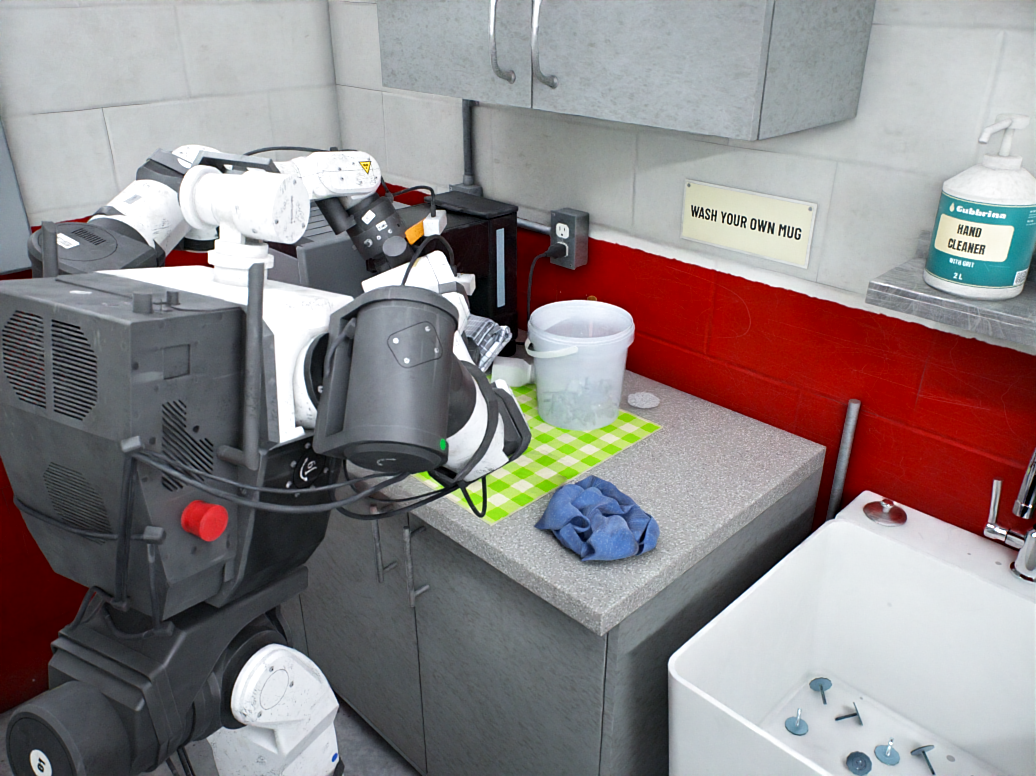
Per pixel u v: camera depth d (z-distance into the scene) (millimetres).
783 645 1370
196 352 701
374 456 711
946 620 1304
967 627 1283
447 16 1409
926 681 1356
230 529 782
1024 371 1226
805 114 1167
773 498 1398
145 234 1006
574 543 1201
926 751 1337
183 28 1895
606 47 1202
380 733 2045
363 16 2039
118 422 664
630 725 1281
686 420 1585
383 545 1577
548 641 1287
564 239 1734
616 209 1671
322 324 793
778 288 1470
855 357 1408
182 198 824
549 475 1410
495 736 1504
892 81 1228
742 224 1475
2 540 1972
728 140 1447
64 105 1775
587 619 1132
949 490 1365
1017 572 1252
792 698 1444
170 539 719
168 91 1915
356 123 2198
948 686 1331
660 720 1358
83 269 874
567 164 1725
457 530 1296
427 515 1346
